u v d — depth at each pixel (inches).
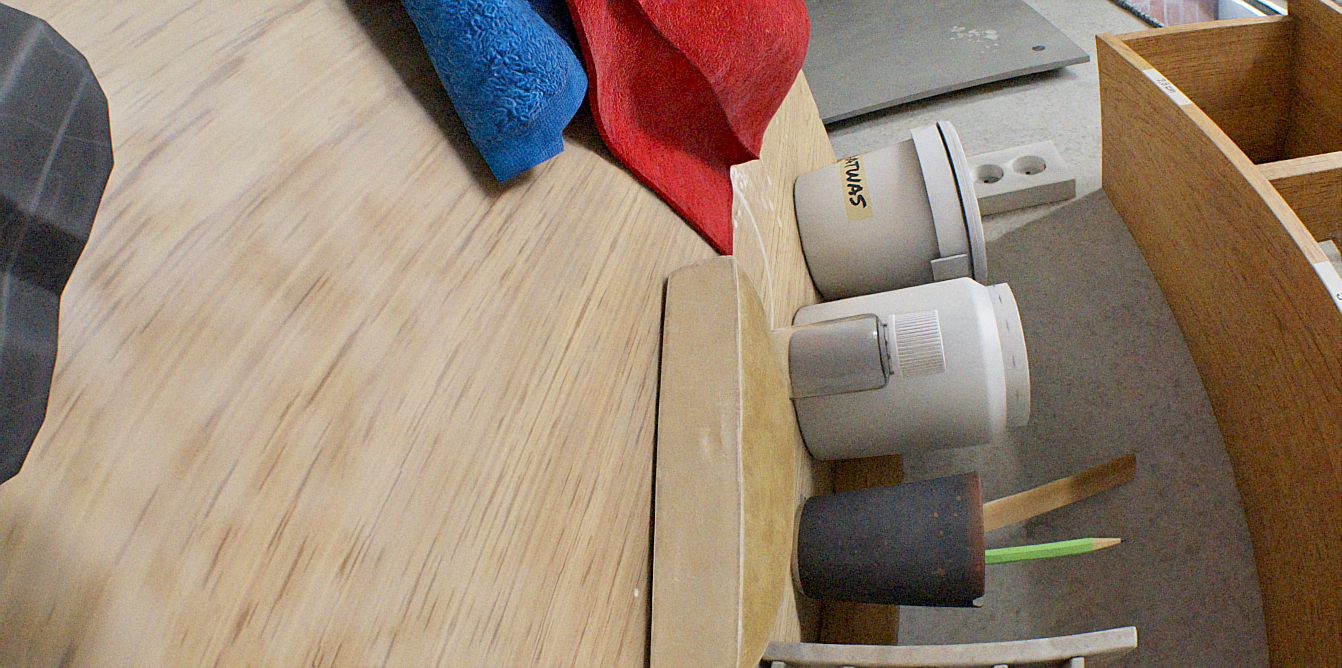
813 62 35.14
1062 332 13.99
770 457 6.92
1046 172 17.40
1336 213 5.65
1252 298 7.15
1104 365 12.47
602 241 6.35
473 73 4.03
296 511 2.79
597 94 5.58
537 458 4.82
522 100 4.35
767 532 6.32
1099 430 11.44
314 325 3.15
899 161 13.56
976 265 12.78
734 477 5.85
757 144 9.36
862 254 14.26
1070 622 8.88
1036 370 13.76
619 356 6.27
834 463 14.71
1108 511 9.99
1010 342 9.71
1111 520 9.80
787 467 7.62
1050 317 14.58
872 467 14.03
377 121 3.78
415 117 4.13
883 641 10.59
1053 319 14.47
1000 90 24.11
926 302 10.99
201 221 2.50
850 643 10.96
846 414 11.33
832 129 29.53
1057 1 27.99
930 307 10.81
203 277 2.49
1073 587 9.38
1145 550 8.76
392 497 3.44
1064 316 14.29
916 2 35.31
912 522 9.11
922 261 13.62
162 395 2.17
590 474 5.44
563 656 4.52
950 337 10.20
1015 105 22.62
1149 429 10.50
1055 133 19.80
